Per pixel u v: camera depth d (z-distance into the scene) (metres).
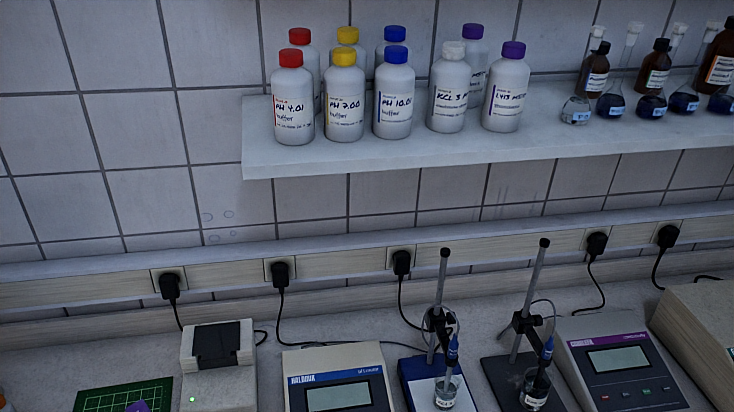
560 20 0.976
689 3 1.004
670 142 0.860
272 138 0.818
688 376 1.158
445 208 1.178
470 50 0.871
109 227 1.051
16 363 1.136
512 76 0.800
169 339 1.198
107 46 0.863
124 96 0.912
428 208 1.167
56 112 0.907
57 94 0.893
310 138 0.806
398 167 0.794
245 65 0.919
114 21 0.844
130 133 0.951
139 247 1.090
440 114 0.830
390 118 0.803
